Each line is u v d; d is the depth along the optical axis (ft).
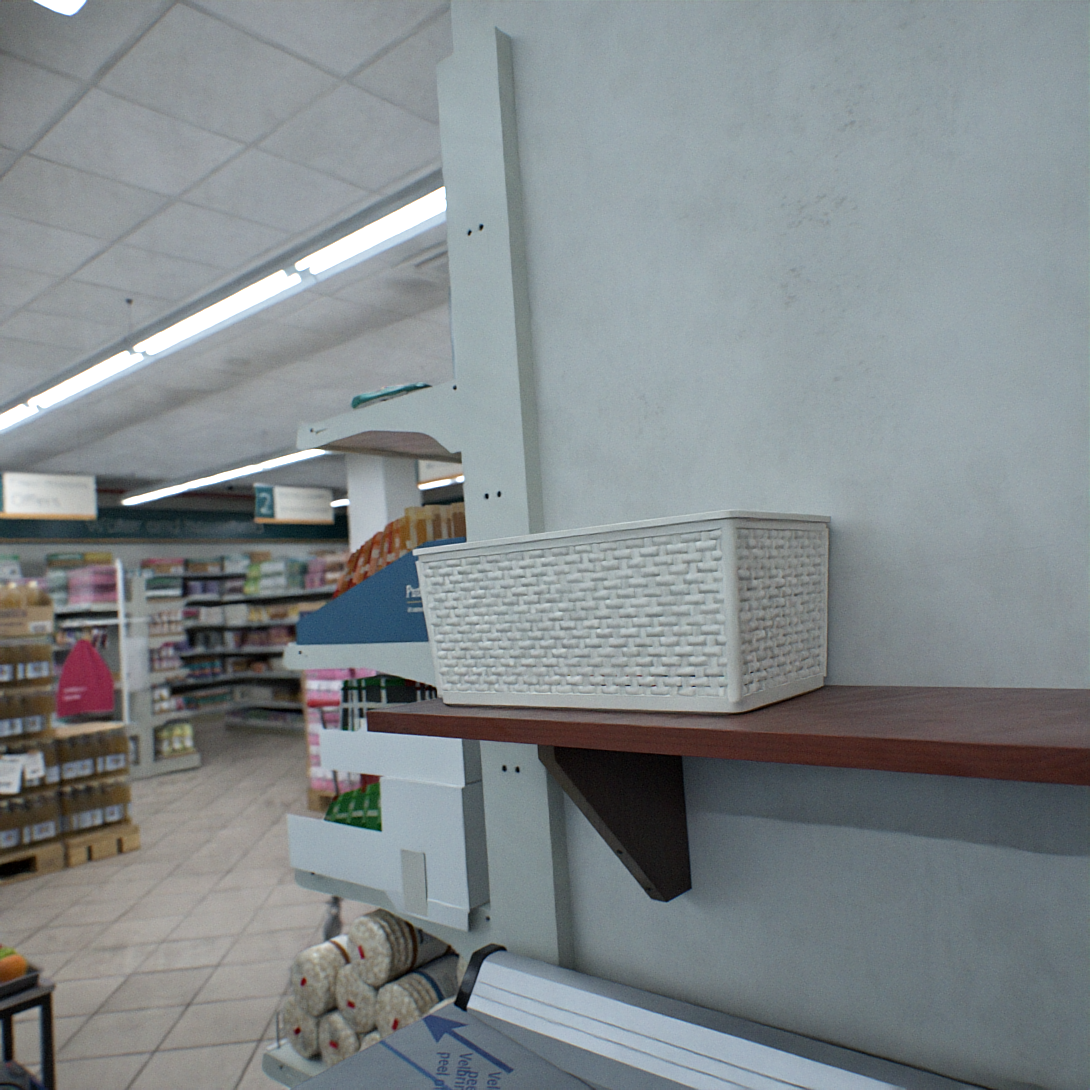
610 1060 2.906
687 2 3.184
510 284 3.623
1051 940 2.447
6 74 9.447
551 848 3.502
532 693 2.765
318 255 12.149
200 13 8.708
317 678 20.042
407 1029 3.210
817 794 2.884
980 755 1.763
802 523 2.650
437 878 3.879
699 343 3.161
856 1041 2.805
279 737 32.396
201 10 8.692
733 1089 2.633
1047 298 2.443
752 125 3.020
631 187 3.348
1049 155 2.438
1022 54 2.480
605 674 2.585
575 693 2.663
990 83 2.534
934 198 2.636
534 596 2.738
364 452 4.946
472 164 3.762
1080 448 2.394
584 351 3.500
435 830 3.886
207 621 38.938
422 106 10.611
